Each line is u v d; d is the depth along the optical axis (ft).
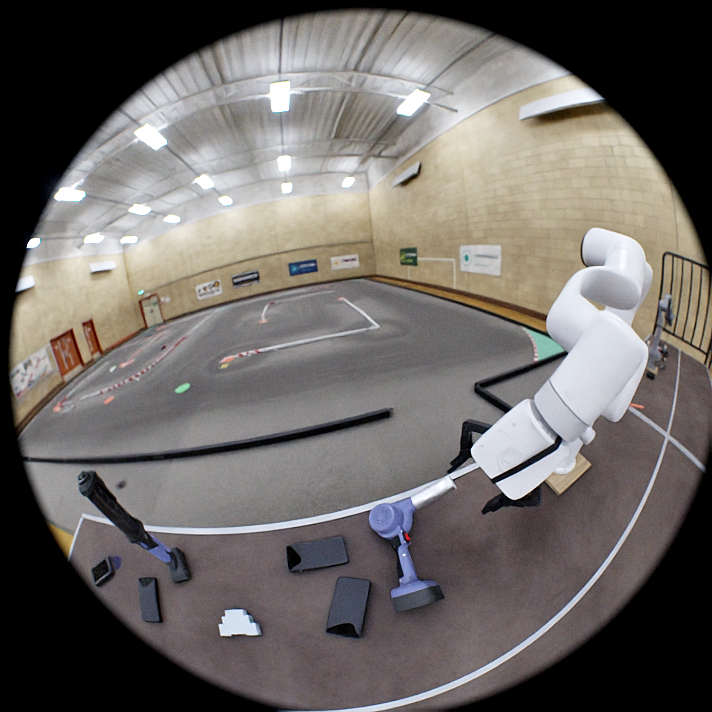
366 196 40.981
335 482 4.769
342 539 1.389
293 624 0.783
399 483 4.603
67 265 12.434
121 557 0.763
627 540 0.616
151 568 0.841
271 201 36.379
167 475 4.601
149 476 4.420
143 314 36.053
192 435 6.284
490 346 10.588
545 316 13.722
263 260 41.039
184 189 24.702
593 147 4.470
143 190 16.632
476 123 11.570
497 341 11.088
